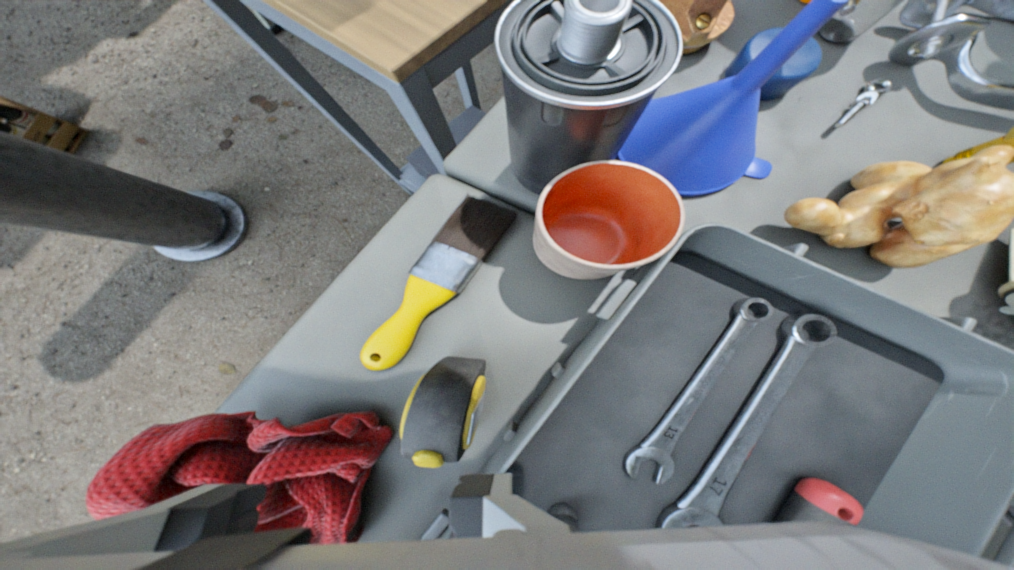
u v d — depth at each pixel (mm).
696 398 190
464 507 69
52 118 950
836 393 197
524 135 160
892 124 254
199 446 183
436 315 229
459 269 218
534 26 128
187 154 1025
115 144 1026
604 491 188
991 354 173
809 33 138
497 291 232
